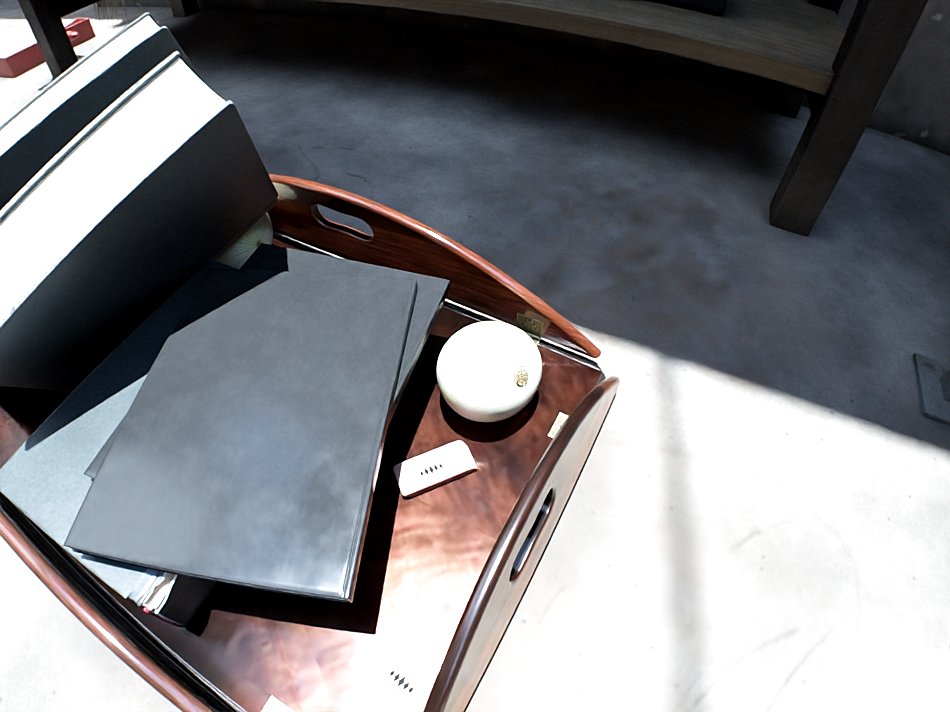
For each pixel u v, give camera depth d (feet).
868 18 1.284
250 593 1.007
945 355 1.511
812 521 1.158
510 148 2.226
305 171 2.089
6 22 4.231
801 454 1.278
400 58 2.916
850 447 1.290
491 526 1.120
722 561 1.102
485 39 3.154
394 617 0.991
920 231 1.973
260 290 1.226
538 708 0.916
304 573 0.808
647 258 1.767
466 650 0.801
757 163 2.240
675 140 2.335
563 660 0.975
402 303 1.204
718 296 1.655
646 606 1.043
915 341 1.549
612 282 1.683
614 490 1.217
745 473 1.245
